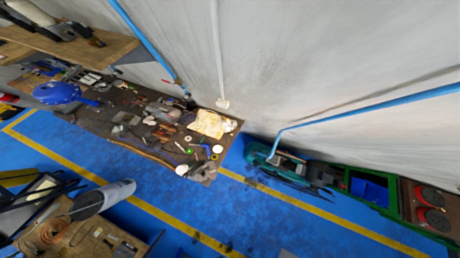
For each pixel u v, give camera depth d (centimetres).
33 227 108.3
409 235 120.0
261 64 30.3
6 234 112.4
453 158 38.9
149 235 120.9
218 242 118.3
